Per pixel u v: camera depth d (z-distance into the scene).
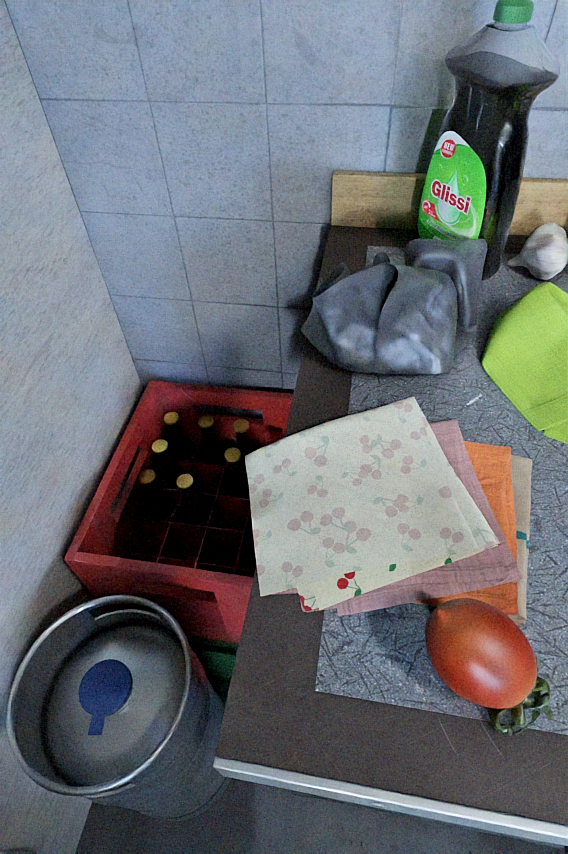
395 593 0.355
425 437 0.423
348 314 0.463
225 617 0.852
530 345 0.497
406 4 0.530
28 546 0.741
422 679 0.327
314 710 0.319
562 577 0.368
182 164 0.698
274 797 1.034
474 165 0.506
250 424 1.050
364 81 0.589
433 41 0.550
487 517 0.388
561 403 0.465
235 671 0.336
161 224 0.773
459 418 0.469
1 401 0.653
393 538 0.374
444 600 0.353
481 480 0.413
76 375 0.819
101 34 0.597
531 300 0.507
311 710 0.319
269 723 0.316
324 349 0.524
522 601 0.346
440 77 0.573
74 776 0.672
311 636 0.349
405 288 0.434
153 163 0.703
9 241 0.637
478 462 0.422
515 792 0.289
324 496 0.406
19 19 0.599
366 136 0.632
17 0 0.585
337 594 0.356
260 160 0.676
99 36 0.599
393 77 0.581
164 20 0.576
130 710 0.700
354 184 0.660
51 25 0.598
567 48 0.536
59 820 0.915
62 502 0.817
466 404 0.480
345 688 0.326
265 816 1.015
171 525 0.975
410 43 0.555
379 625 0.350
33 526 0.747
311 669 0.335
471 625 0.285
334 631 0.349
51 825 0.889
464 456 0.424
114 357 0.938
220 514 1.053
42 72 0.639
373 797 0.289
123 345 0.969
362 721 0.314
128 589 0.827
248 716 0.318
